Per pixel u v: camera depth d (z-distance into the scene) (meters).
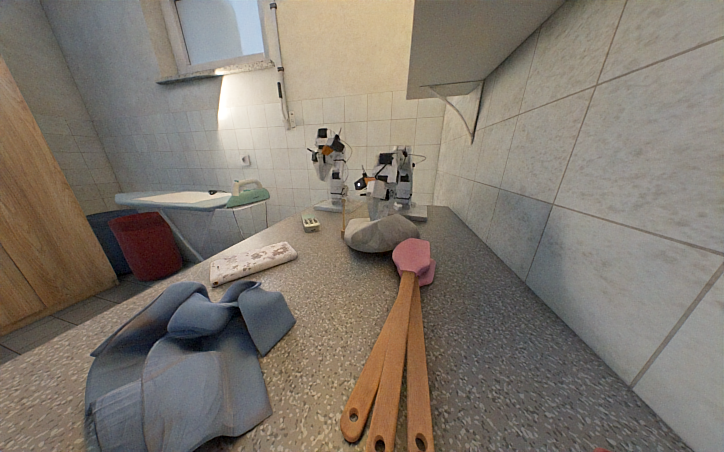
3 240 1.120
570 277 0.224
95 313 1.325
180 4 1.302
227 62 1.308
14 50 1.338
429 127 1.026
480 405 0.150
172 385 0.134
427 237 0.474
